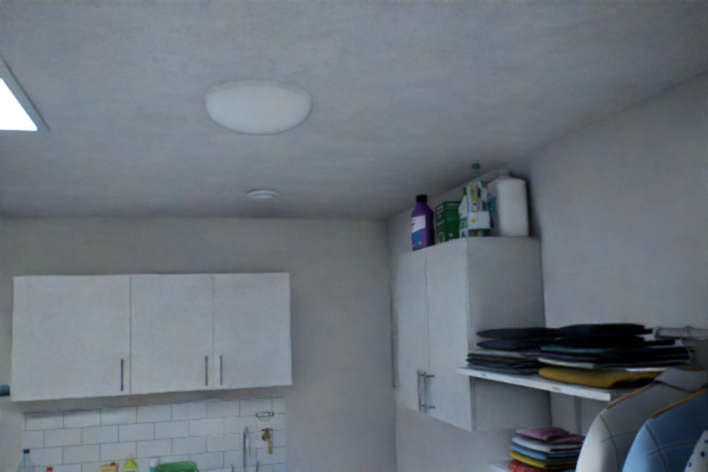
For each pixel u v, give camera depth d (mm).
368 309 4418
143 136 2296
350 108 2053
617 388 1632
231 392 4136
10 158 2545
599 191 2271
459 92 1934
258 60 1645
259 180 3102
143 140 2347
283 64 1676
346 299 4388
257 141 2408
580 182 2377
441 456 3619
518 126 2315
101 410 3931
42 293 3654
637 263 2085
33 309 3633
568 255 2450
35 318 3631
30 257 3936
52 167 2714
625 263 2140
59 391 3620
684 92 1892
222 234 4233
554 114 2184
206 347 3839
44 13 1360
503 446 2936
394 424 4373
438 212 3321
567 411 2457
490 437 3057
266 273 3975
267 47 1567
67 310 3676
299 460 4193
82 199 3447
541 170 2629
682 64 1762
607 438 1326
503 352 2130
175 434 4019
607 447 1321
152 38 1497
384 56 1644
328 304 4354
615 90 1959
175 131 2246
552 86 1906
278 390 4210
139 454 3956
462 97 1980
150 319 3780
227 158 2652
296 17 1413
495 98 1999
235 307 3906
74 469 3859
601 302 2261
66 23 1408
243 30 1470
